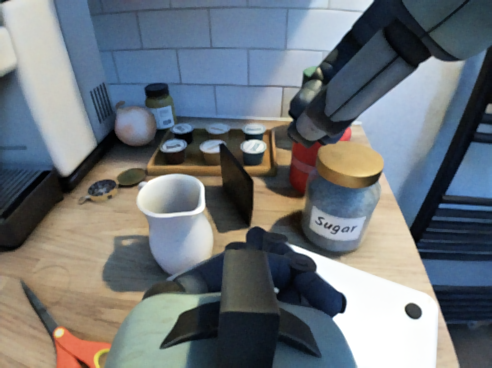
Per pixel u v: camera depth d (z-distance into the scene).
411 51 0.095
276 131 0.574
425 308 0.199
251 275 0.075
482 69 0.444
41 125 0.339
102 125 0.478
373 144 0.642
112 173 0.453
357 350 0.177
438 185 0.591
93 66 0.437
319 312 0.101
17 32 0.272
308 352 0.077
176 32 0.524
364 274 0.225
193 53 0.547
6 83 0.299
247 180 0.311
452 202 0.592
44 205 0.359
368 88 0.112
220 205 0.391
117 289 0.284
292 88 0.572
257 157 0.448
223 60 0.551
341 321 0.194
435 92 0.548
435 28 0.081
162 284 0.108
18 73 0.293
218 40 0.527
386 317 0.195
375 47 0.103
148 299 0.095
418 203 0.736
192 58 0.554
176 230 0.256
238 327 0.062
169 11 0.500
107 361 0.079
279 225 0.360
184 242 0.267
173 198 0.298
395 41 0.096
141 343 0.077
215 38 0.525
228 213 0.378
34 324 0.245
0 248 0.319
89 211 0.379
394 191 0.720
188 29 0.519
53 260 0.310
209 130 0.499
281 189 0.420
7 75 0.293
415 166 0.666
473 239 0.658
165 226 0.250
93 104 0.447
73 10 0.368
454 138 0.536
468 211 0.613
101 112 0.472
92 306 0.266
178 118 0.625
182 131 0.496
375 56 0.103
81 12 0.387
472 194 0.697
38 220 0.348
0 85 0.301
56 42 0.343
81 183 0.431
